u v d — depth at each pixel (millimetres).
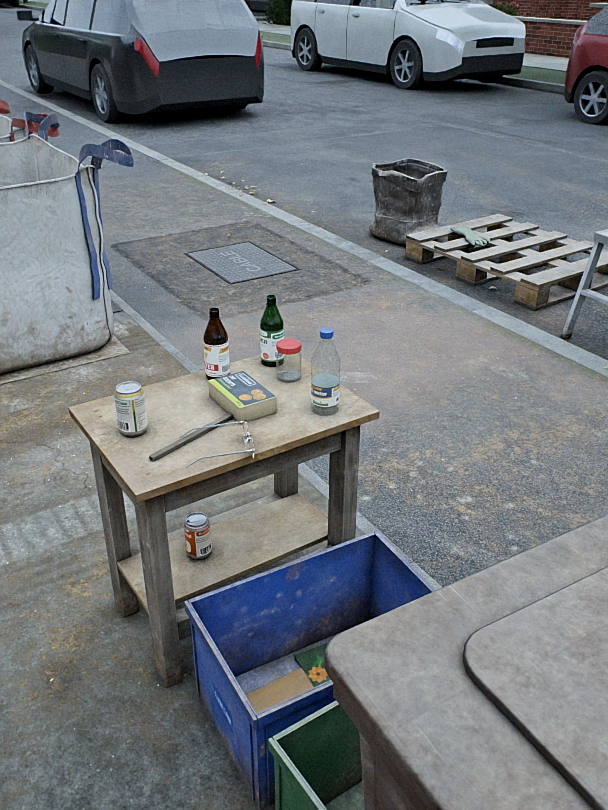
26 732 1779
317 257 4681
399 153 7273
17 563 2282
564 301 4074
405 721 625
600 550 809
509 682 644
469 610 733
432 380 3296
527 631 694
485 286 4262
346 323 3820
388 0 10902
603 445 2851
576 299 3597
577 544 817
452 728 619
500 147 7527
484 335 3699
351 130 8279
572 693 635
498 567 785
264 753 1534
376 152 7309
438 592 754
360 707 646
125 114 8782
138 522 1690
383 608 1994
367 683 658
